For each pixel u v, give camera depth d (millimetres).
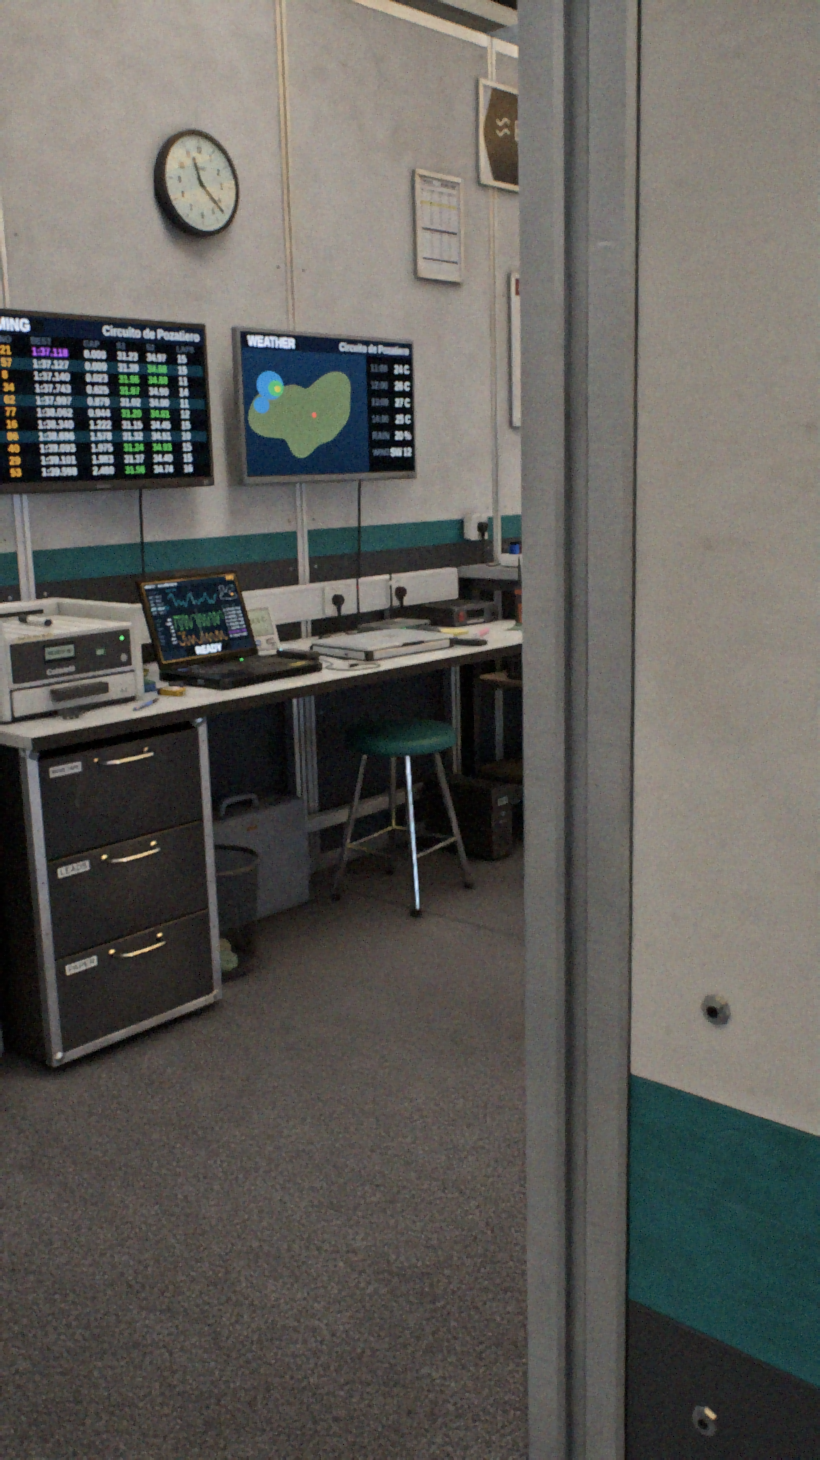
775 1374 397
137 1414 1770
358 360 3863
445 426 4322
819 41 321
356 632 4045
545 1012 429
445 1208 2240
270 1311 1979
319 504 3936
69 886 2717
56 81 3126
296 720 3869
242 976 3271
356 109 3859
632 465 375
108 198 3270
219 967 3056
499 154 4350
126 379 3268
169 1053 2859
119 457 3279
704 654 371
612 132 359
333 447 3829
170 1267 2093
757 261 341
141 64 3295
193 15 3394
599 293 370
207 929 3016
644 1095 412
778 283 338
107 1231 2197
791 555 349
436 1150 2429
